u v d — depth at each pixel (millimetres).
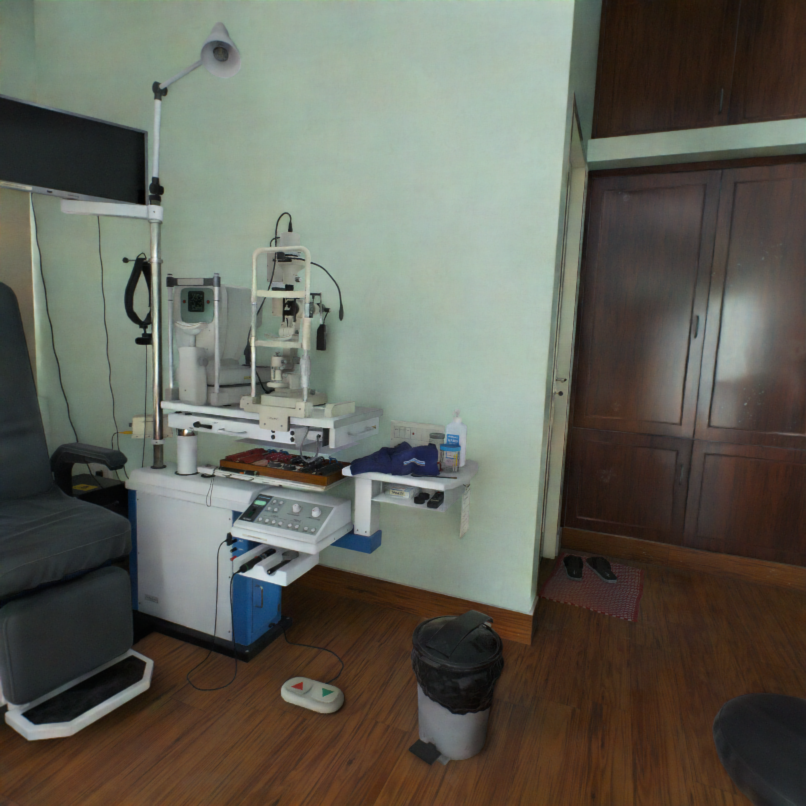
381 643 2015
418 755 1433
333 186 2213
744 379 2622
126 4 2557
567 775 1432
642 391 2807
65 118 1911
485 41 1920
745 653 2052
